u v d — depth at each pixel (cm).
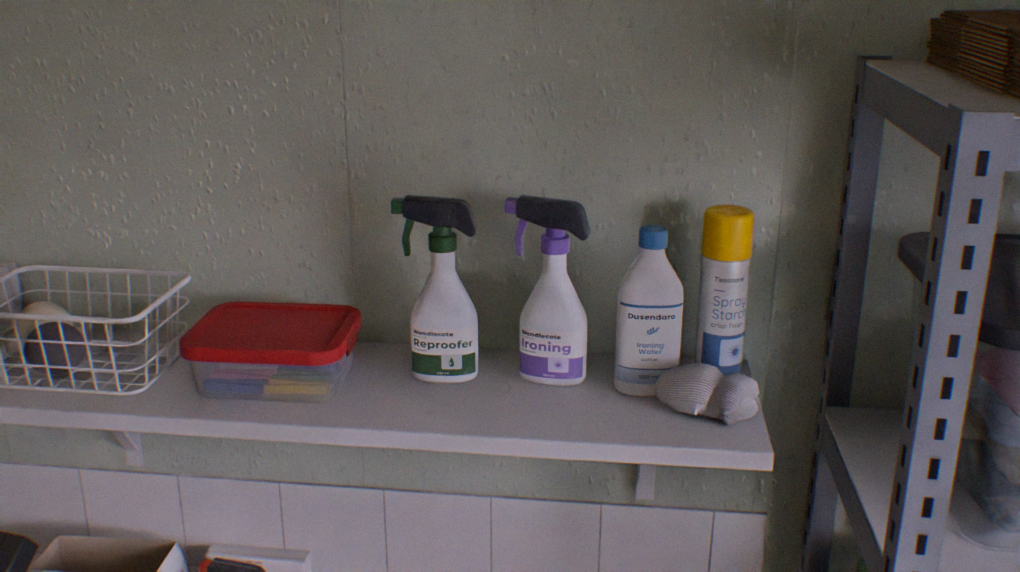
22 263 132.0
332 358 109.5
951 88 88.1
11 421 111.1
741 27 111.5
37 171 127.5
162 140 124.1
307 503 137.9
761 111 114.2
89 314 127.5
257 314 120.2
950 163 76.7
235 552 139.5
